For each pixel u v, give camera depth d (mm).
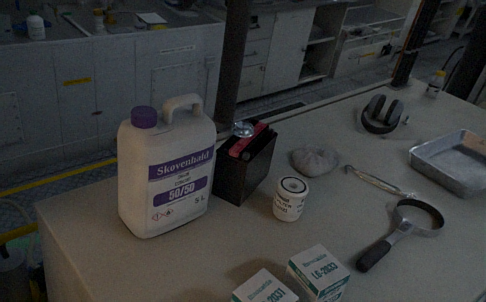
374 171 1279
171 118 849
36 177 2753
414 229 1070
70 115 2766
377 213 1122
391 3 5289
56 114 2702
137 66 2897
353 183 1214
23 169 2757
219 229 989
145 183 837
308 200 1123
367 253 965
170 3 3267
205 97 3451
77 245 896
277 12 3542
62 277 967
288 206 1001
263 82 3884
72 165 2893
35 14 2435
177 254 912
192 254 918
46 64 2505
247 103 3980
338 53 4583
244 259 928
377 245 991
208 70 3320
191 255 915
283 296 737
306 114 1510
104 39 2651
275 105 4029
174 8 3292
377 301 894
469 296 946
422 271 982
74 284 900
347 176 1238
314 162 1208
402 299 909
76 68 2630
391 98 1717
